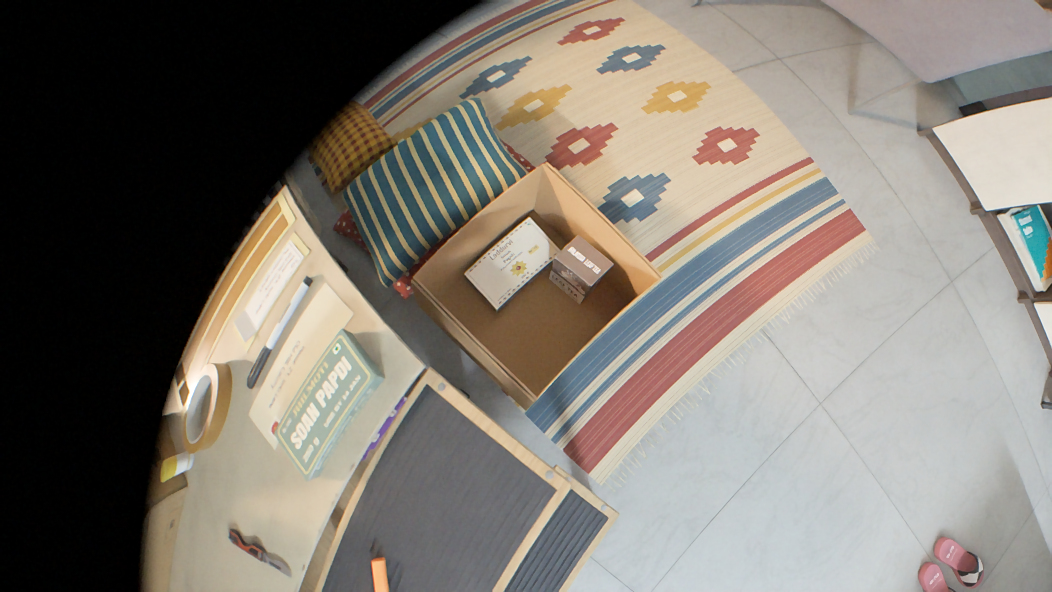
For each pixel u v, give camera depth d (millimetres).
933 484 1424
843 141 870
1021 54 393
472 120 315
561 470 657
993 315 1346
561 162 574
